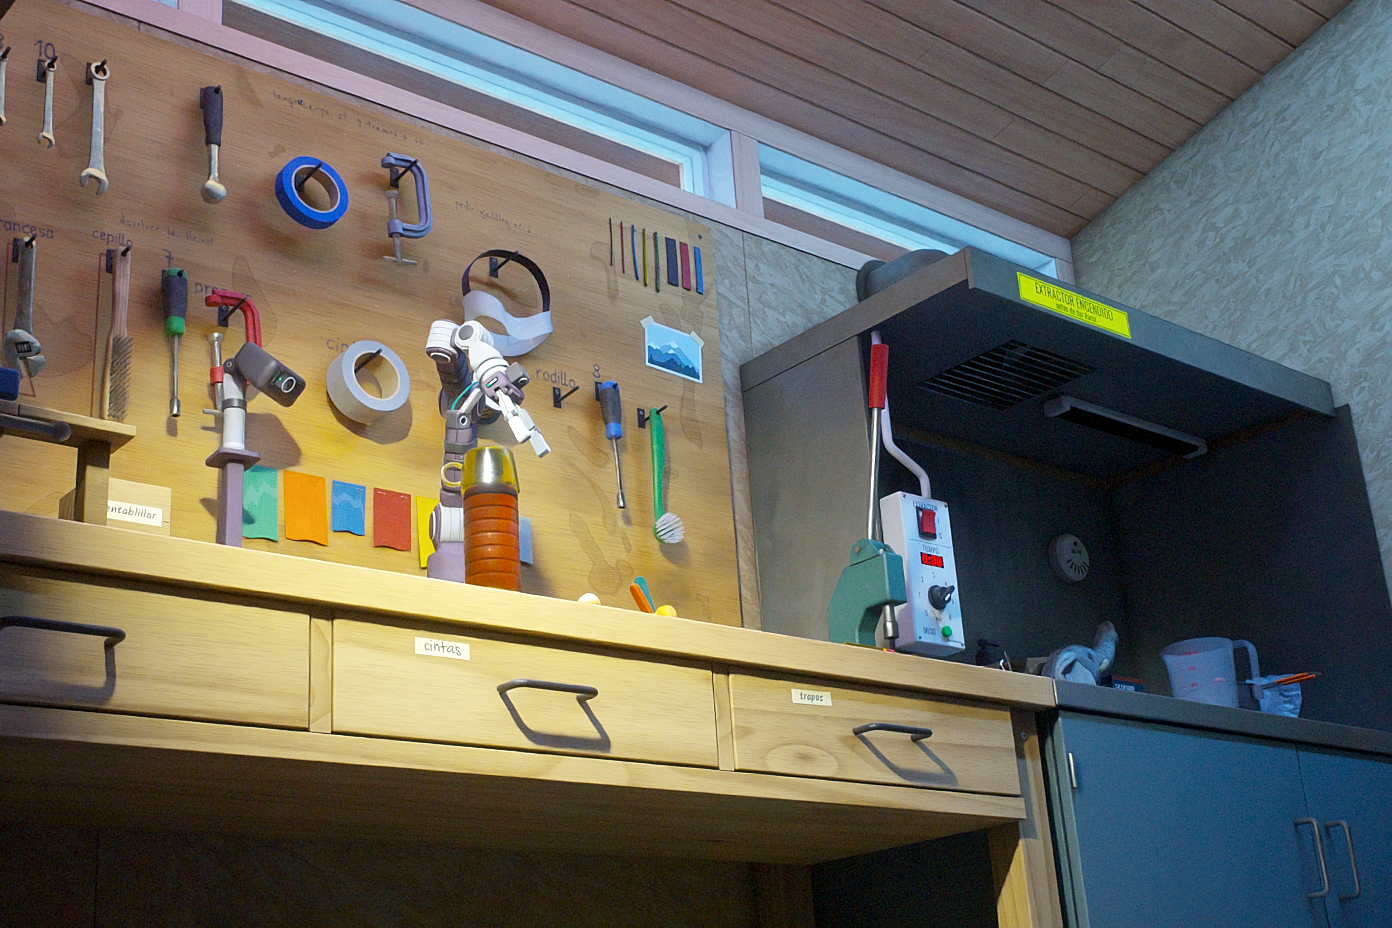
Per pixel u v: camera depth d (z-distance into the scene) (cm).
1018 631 356.6
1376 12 361.8
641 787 204.3
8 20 248.4
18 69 247.0
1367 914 295.4
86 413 237.7
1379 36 360.3
